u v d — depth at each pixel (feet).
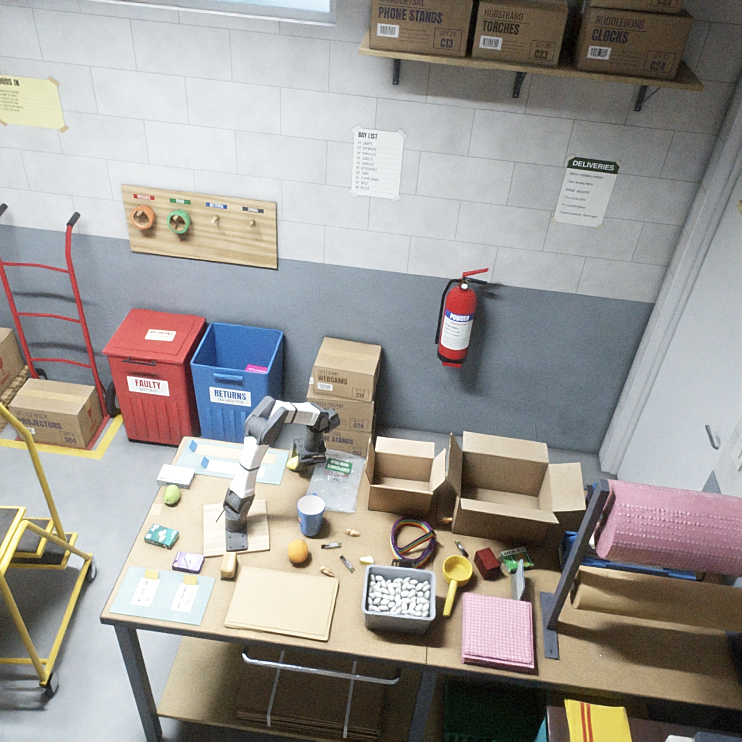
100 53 9.534
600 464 12.747
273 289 11.548
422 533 7.775
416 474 8.275
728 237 9.178
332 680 8.418
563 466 7.856
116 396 12.598
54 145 10.431
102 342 12.659
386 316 11.623
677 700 6.513
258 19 9.045
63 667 9.209
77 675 9.141
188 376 11.455
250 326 11.934
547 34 7.947
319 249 11.001
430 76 9.235
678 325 10.527
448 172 10.004
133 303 12.046
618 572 6.556
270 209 10.612
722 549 5.631
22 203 11.096
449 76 9.208
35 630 9.574
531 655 6.645
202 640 8.986
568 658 6.752
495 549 7.677
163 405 11.651
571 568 6.343
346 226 10.705
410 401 12.692
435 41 8.108
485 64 8.131
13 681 9.024
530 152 9.698
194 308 11.965
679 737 6.198
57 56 9.624
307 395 11.678
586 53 7.992
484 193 10.135
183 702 8.369
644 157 9.565
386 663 6.667
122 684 9.092
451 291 10.794
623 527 5.659
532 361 11.848
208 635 6.720
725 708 6.487
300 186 10.390
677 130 9.301
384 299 11.425
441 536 7.761
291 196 10.504
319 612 6.896
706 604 6.367
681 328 10.395
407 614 6.713
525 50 8.081
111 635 9.595
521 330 11.493
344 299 11.512
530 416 12.590
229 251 11.141
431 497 7.738
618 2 7.671
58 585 10.122
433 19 7.966
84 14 9.248
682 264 9.999
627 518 5.667
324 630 6.753
